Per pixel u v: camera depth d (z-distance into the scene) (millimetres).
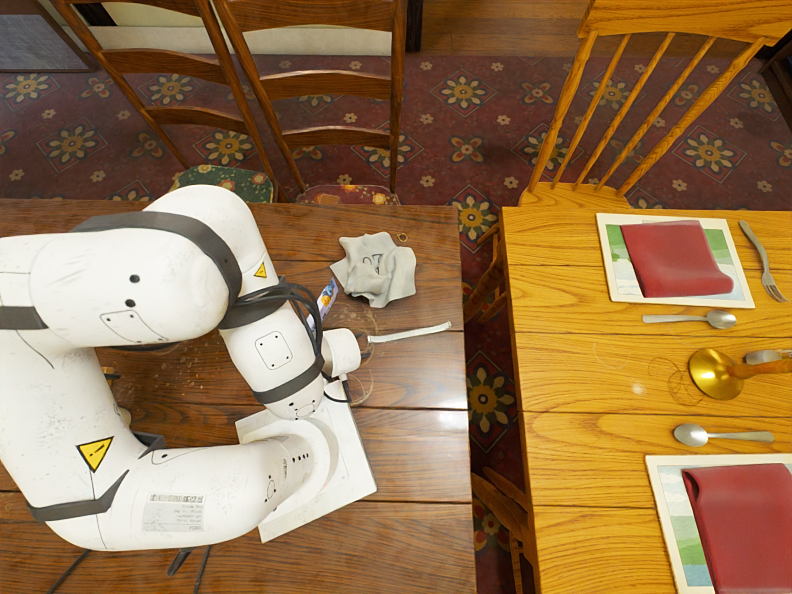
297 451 388
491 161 1669
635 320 608
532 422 548
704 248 647
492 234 1345
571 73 743
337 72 738
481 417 1247
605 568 479
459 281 637
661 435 540
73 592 471
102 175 1648
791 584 463
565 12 2076
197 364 583
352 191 1056
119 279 177
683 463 521
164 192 1611
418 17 1787
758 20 636
